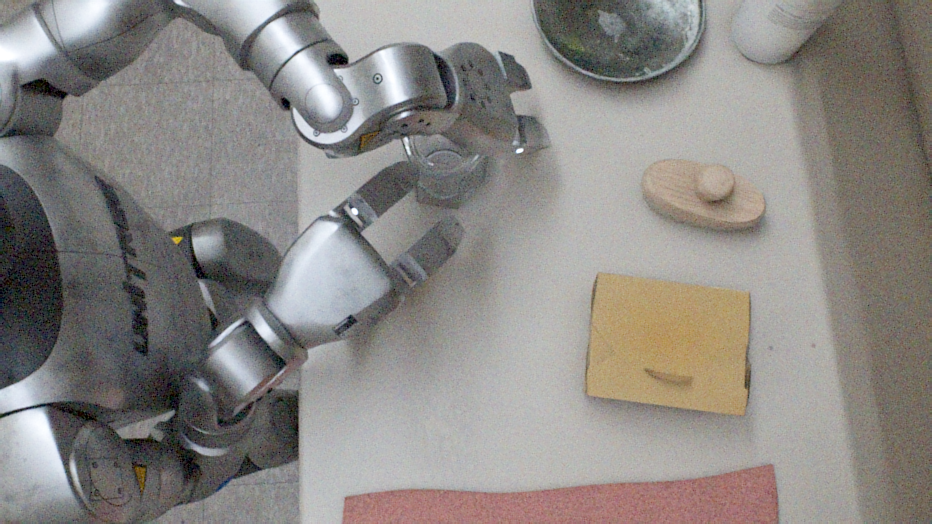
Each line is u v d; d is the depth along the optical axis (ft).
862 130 2.387
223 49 5.728
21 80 1.646
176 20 5.786
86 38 1.648
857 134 2.384
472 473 2.139
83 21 1.638
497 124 1.824
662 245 2.297
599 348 2.018
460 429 2.168
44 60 1.647
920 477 2.138
